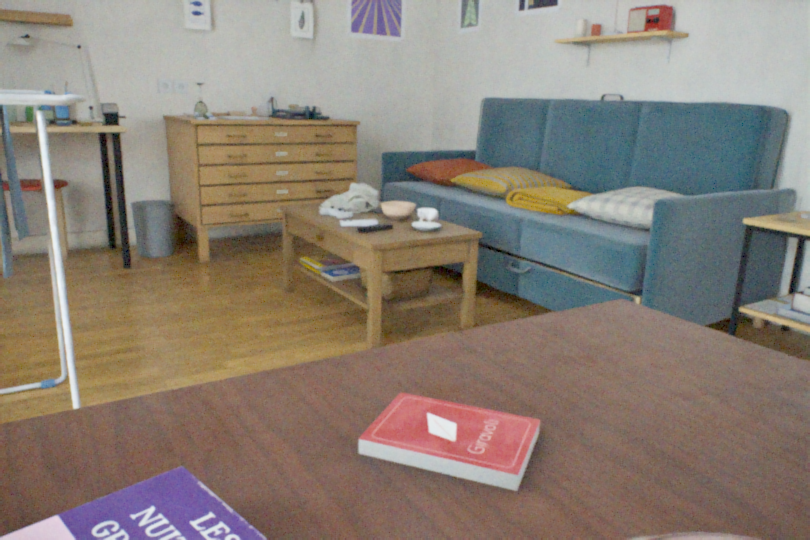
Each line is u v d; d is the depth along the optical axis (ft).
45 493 1.026
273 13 13.484
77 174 12.265
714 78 9.781
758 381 1.523
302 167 12.375
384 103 15.344
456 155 13.490
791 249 9.106
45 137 4.500
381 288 7.810
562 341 1.740
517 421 1.238
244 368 7.394
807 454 1.208
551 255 8.891
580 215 9.483
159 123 12.818
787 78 8.890
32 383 6.866
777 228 7.729
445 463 1.105
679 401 1.409
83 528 0.831
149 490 0.914
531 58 13.003
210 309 9.355
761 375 1.558
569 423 1.298
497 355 1.632
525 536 0.958
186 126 11.466
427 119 16.079
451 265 10.948
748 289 8.786
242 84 13.492
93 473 1.083
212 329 8.574
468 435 1.181
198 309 9.340
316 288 10.516
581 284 8.490
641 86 10.890
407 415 1.249
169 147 12.776
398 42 15.161
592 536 0.963
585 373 1.540
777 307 8.359
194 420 1.267
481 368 1.551
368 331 7.957
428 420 1.232
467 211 10.383
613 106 10.547
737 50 9.434
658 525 0.992
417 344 1.689
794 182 8.968
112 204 12.508
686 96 10.208
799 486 1.105
